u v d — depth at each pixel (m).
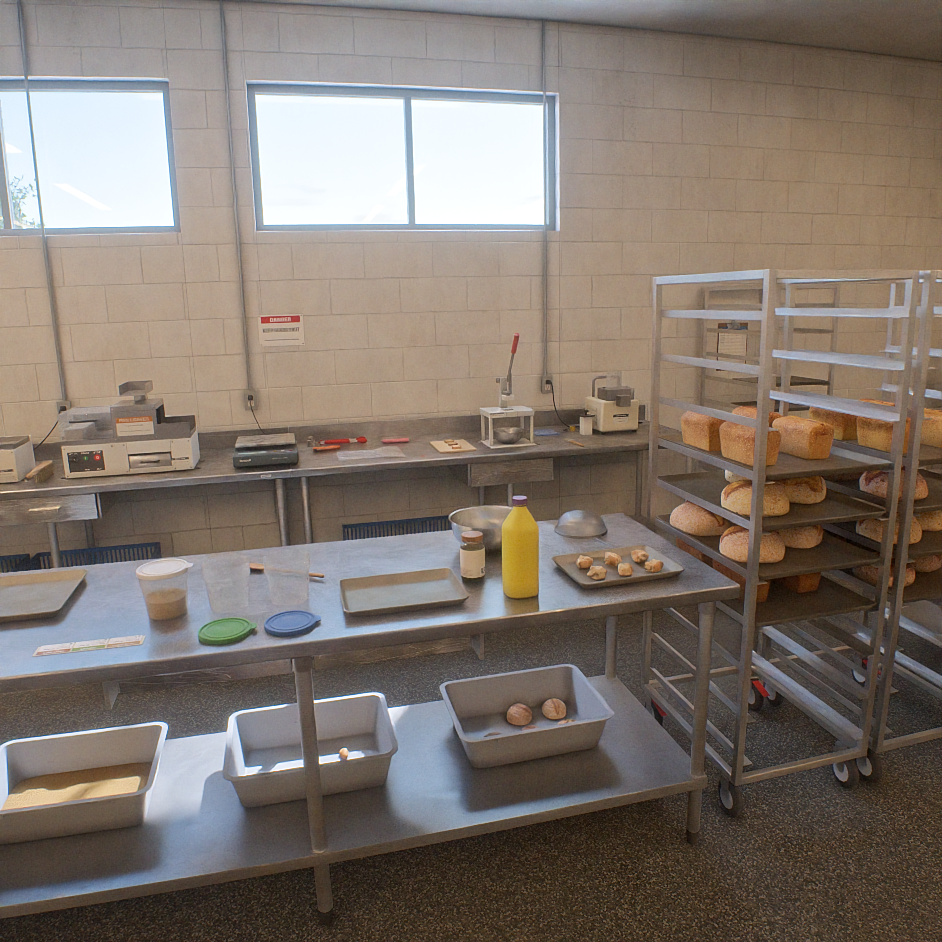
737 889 2.060
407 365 4.392
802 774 2.563
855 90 4.757
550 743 2.290
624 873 2.140
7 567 3.939
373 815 2.061
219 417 4.181
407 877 2.148
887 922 1.914
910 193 5.026
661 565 2.128
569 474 4.805
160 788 2.186
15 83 3.641
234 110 3.870
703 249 4.716
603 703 2.381
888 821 2.303
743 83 4.552
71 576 2.173
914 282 2.071
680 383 4.872
